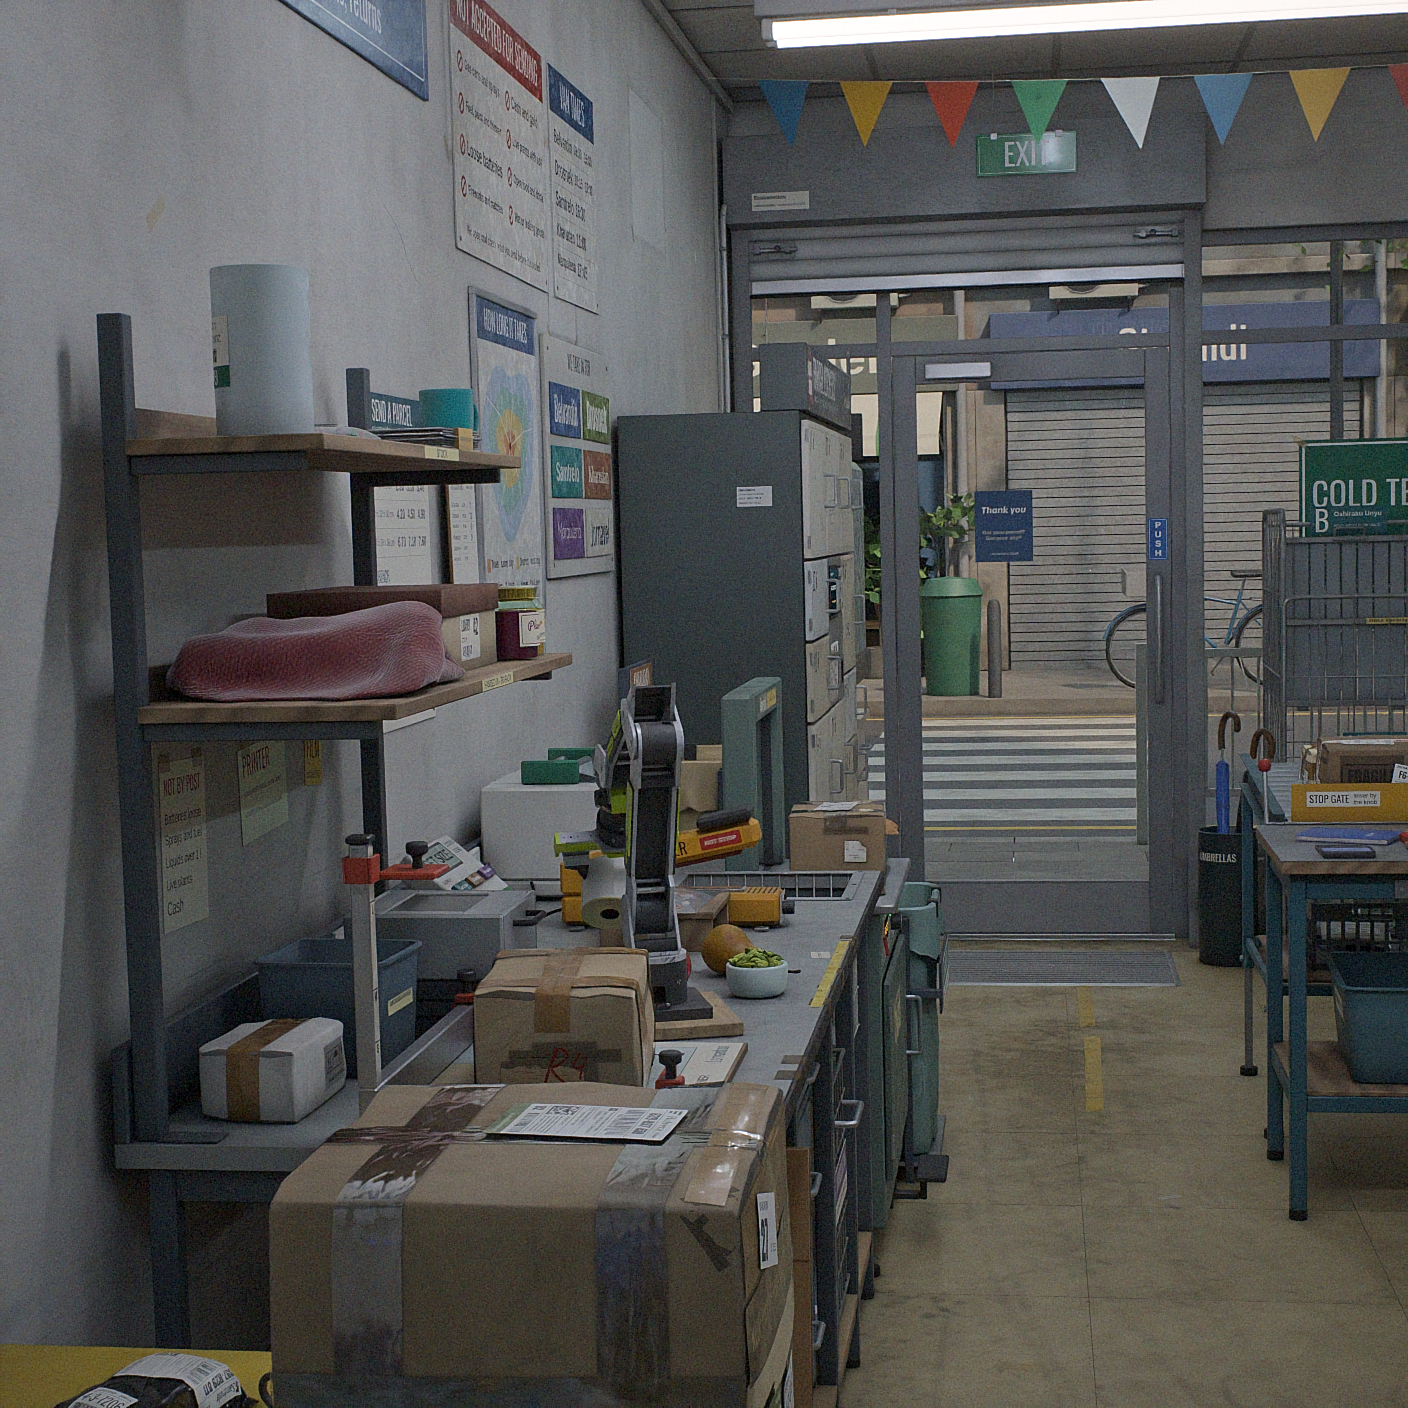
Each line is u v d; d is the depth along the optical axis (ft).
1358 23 23.120
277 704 8.211
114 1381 6.696
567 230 17.098
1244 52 24.381
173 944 9.140
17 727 7.762
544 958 9.047
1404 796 17.383
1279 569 23.749
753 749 14.903
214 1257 9.547
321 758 11.073
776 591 18.725
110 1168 8.490
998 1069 20.651
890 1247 15.664
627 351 19.694
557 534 16.420
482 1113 4.973
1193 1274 14.947
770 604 18.742
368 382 11.162
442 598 9.432
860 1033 14.477
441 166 13.502
